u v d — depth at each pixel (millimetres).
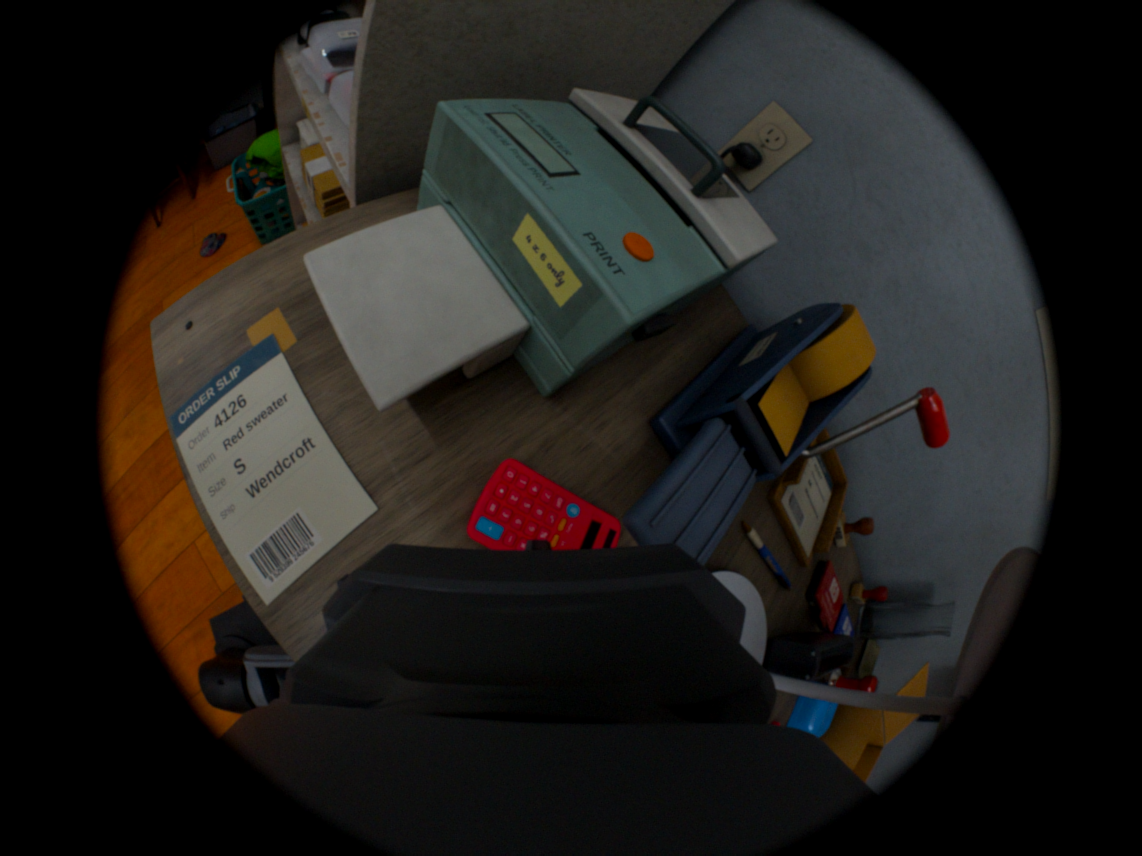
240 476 138
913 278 241
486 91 198
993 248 135
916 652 410
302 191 533
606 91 266
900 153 170
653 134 208
